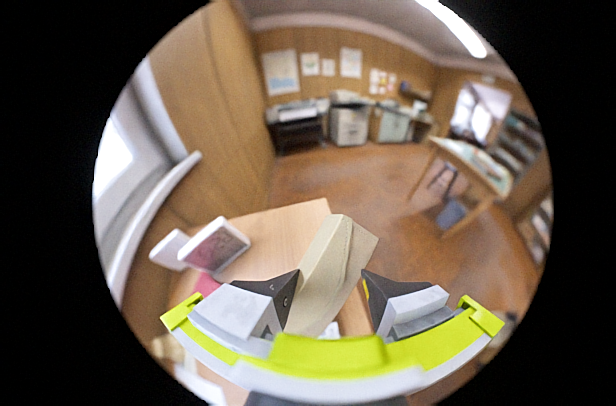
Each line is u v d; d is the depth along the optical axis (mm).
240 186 759
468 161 458
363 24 677
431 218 1024
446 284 567
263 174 1324
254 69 989
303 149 2258
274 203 1306
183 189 276
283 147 2222
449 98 1412
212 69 291
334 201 1275
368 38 927
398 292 51
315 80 1589
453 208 867
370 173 1592
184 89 179
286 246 228
